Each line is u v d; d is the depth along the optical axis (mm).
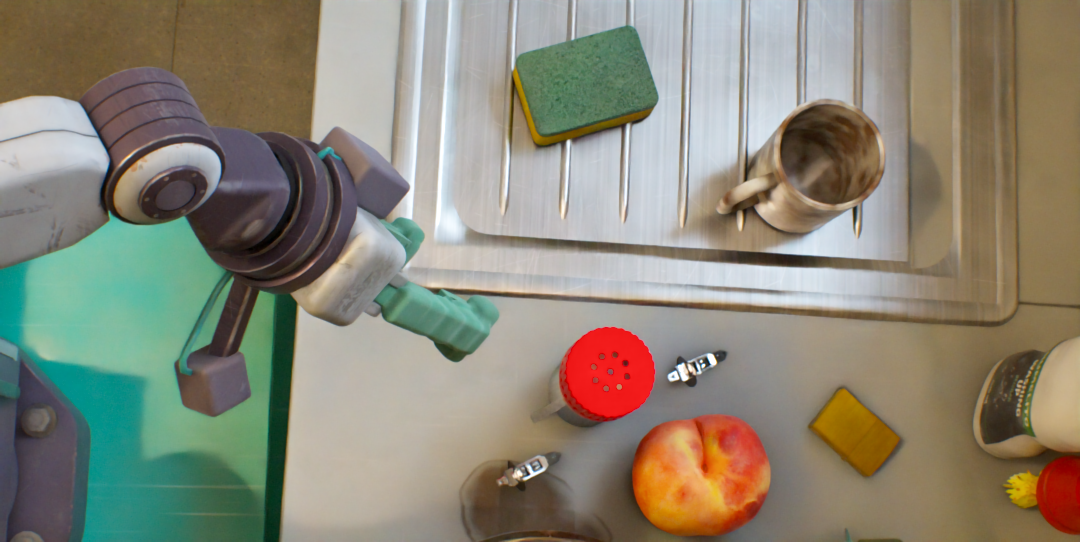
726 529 972
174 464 1118
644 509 975
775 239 1077
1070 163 1109
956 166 1096
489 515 1014
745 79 1093
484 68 1075
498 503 1016
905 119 1104
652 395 1042
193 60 1925
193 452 1121
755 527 1033
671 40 1095
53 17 1915
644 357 908
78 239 547
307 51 1944
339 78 1058
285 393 1849
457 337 710
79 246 1139
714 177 1080
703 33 1099
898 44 1115
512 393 1031
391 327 1030
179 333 1136
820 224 1044
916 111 1102
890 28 1116
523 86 1041
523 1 1088
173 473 1117
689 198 1075
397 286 656
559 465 1026
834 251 1080
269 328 1144
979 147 1100
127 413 1121
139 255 1143
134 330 1133
